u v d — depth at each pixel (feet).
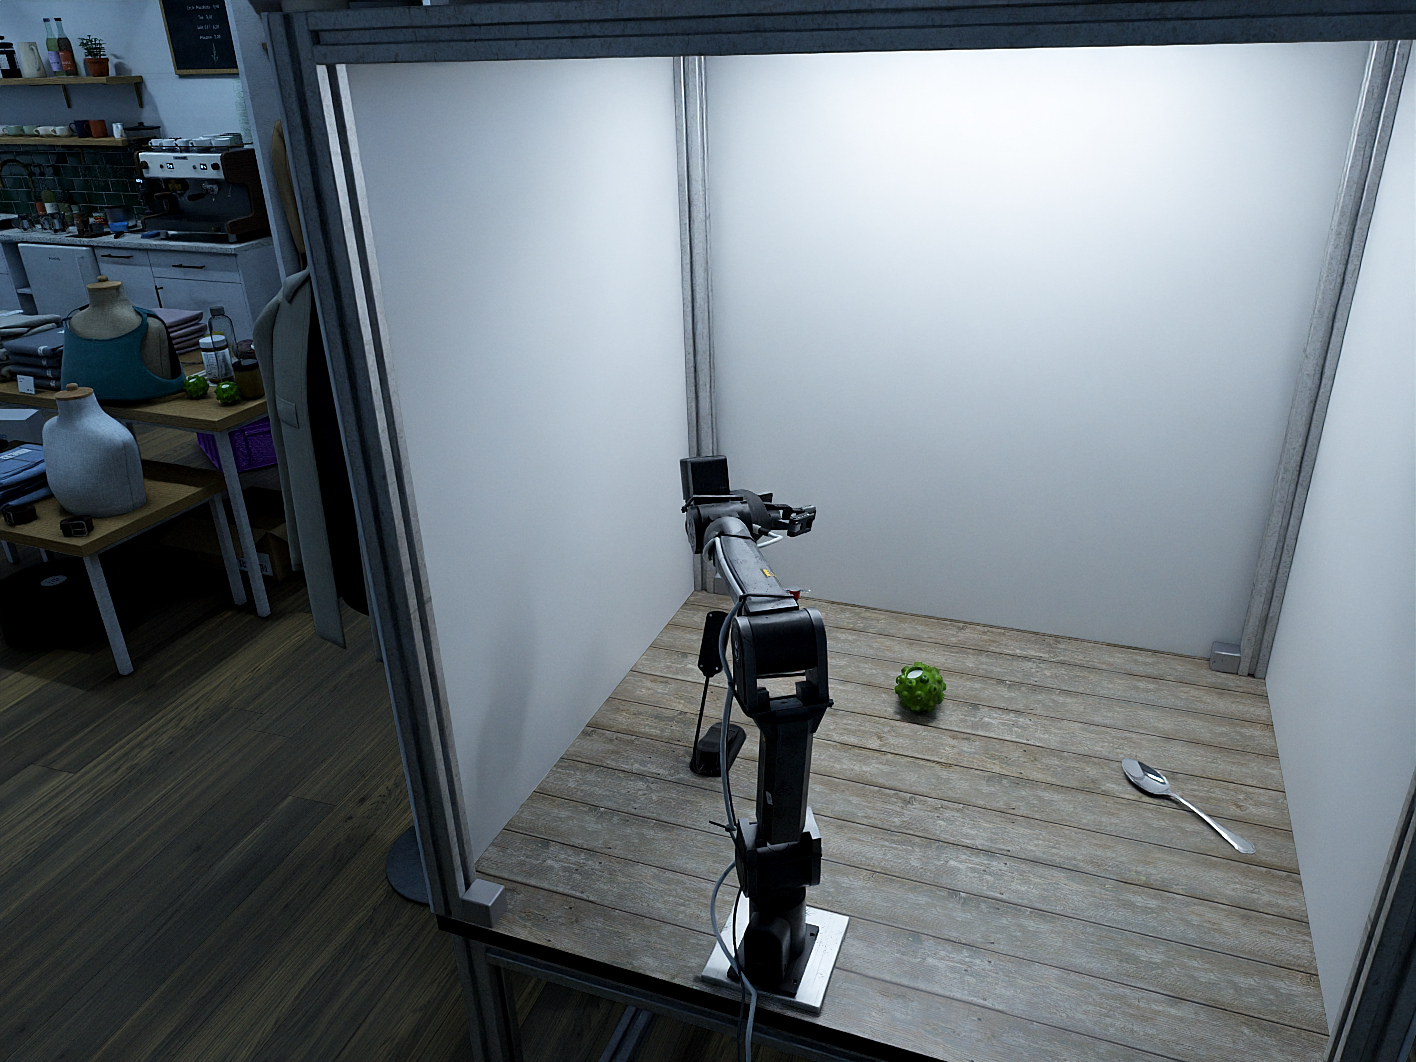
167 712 10.487
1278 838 4.435
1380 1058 2.922
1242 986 3.757
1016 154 5.020
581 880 4.317
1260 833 4.465
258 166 16.881
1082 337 5.257
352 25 2.732
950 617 6.158
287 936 7.793
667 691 5.554
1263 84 4.563
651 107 5.110
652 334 5.463
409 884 8.192
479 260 3.893
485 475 4.117
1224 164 4.737
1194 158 4.768
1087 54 4.748
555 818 4.666
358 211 3.056
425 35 2.704
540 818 4.669
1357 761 3.663
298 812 9.059
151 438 17.999
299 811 9.070
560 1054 6.823
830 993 3.775
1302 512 5.106
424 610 3.622
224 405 11.407
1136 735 5.105
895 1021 3.661
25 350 11.937
